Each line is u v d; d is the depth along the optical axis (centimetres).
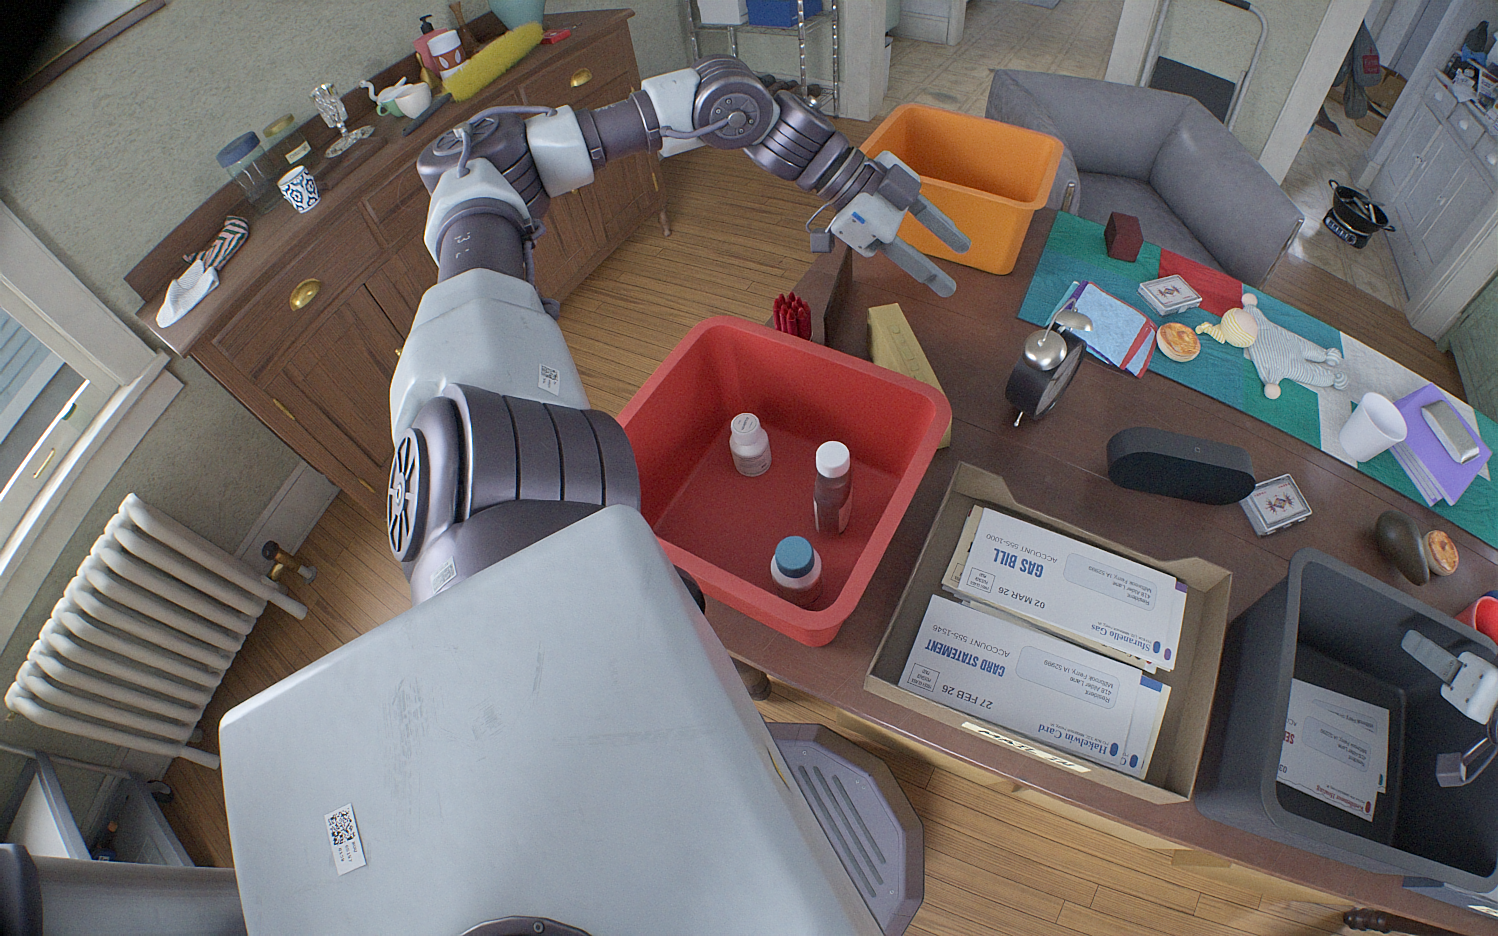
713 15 204.7
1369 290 204.0
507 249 33.6
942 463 70.8
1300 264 209.6
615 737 13.3
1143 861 110.3
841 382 61.2
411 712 13.5
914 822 100.3
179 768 118.1
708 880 11.7
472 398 21.3
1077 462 70.5
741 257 205.8
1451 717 44.1
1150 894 106.5
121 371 86.2
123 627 88.2
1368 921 87.8
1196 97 172.7
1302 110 156.7
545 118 39.7
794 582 57.0
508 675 14.0
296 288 93.7
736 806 12.5
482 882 11.5
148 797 99.8
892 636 60.7
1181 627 59.5
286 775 12.4
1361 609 47.9
